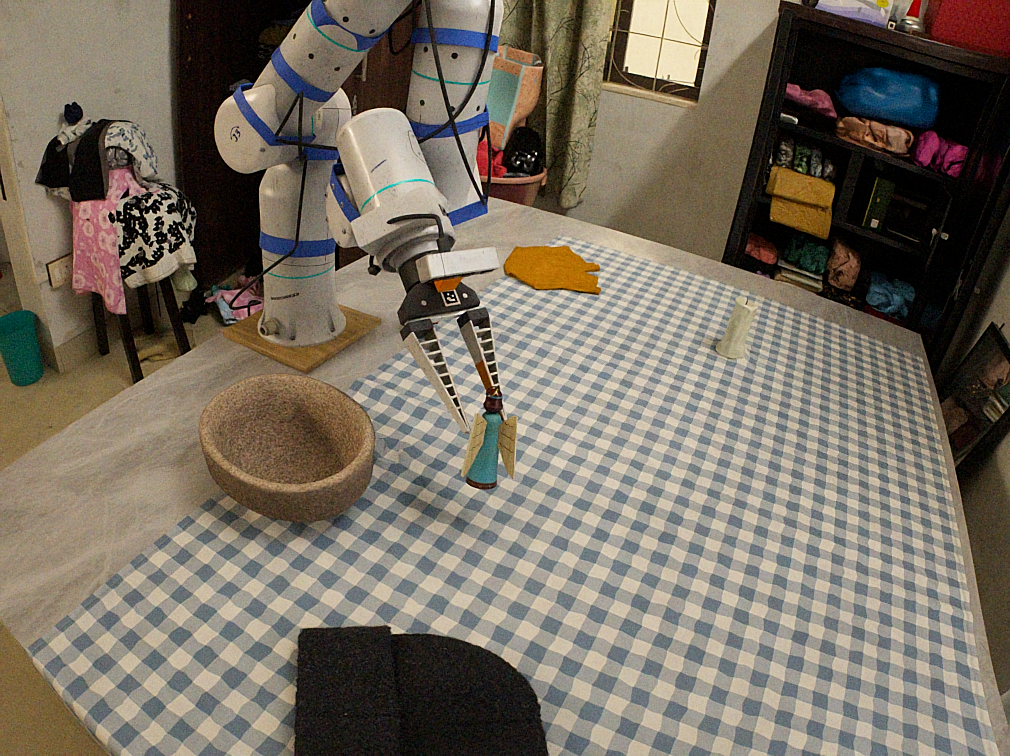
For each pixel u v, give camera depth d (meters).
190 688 0.520
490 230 1.610
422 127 0.764
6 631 1.157
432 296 0.702
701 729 0.545
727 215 2.299
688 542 0.766
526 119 2.461
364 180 0.708
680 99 2.212
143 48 1.865
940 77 1.670
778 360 1.196
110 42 1.727
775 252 1.990
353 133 0.716
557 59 2.213
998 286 1.381
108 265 1.796
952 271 1.480
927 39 1.355
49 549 0.618
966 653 0.615
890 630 0.649
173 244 1.884
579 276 1.395
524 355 1.104
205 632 0.578
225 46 2.164
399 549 0.713
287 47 0.707
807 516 0.821
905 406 1.105
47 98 1.599
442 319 0.718
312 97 0.754
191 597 0.611
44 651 0.507
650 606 0.677
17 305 2.415
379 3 0.647
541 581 0.696
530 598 0.674
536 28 2.159
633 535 0.769
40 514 0.659
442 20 0.675
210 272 2.572
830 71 1.847
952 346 1.641
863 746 0.518
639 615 0.665
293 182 0.902
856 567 0.740
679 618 0.664
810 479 0.891
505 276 1.374
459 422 0.683
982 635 0.638
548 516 0.784
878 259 2.077
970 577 0.725
